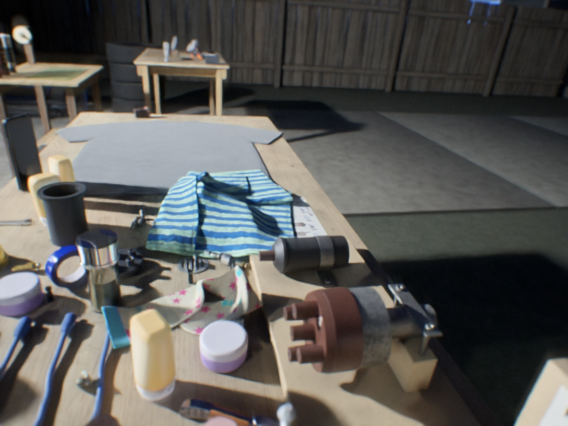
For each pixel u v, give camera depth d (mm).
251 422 403
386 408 431
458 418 426
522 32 8352
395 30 7764
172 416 424
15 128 841
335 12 7371
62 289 597
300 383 452
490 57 8452
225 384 465
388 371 477
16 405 422
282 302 578
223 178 1013
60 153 1126
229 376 476
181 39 7025
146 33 6746
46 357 481
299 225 838
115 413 422
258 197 911
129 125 1427
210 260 696
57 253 577
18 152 858
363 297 427
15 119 838
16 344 486
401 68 8137
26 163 885
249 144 1326
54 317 543
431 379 471
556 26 8408
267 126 1581
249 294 551
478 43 8255
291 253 613
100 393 435
